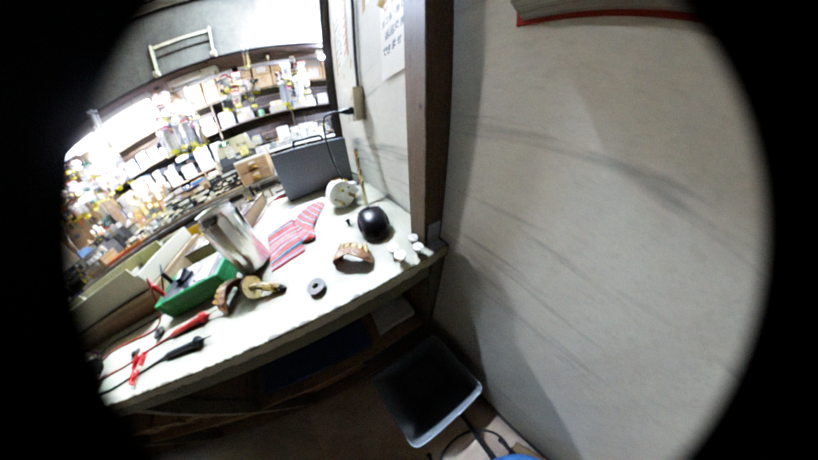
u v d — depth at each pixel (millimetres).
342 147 397
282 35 425
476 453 240
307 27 485
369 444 280
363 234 222
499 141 106
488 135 111
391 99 194
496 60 69
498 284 171
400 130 213
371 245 222
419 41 71
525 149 91
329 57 331
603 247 63
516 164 103
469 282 223
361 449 257
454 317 324
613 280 59
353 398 440
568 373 97
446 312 353
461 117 123
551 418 122
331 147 376
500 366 228
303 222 272
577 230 78
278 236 229
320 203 345
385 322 444
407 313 470
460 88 106
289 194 362
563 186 78
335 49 282
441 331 464
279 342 106
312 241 229
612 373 51
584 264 78
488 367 275
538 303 126
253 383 198
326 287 160
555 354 114
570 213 80
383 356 579
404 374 553
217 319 91
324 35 262
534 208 104
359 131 369
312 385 258
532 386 158
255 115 1173
